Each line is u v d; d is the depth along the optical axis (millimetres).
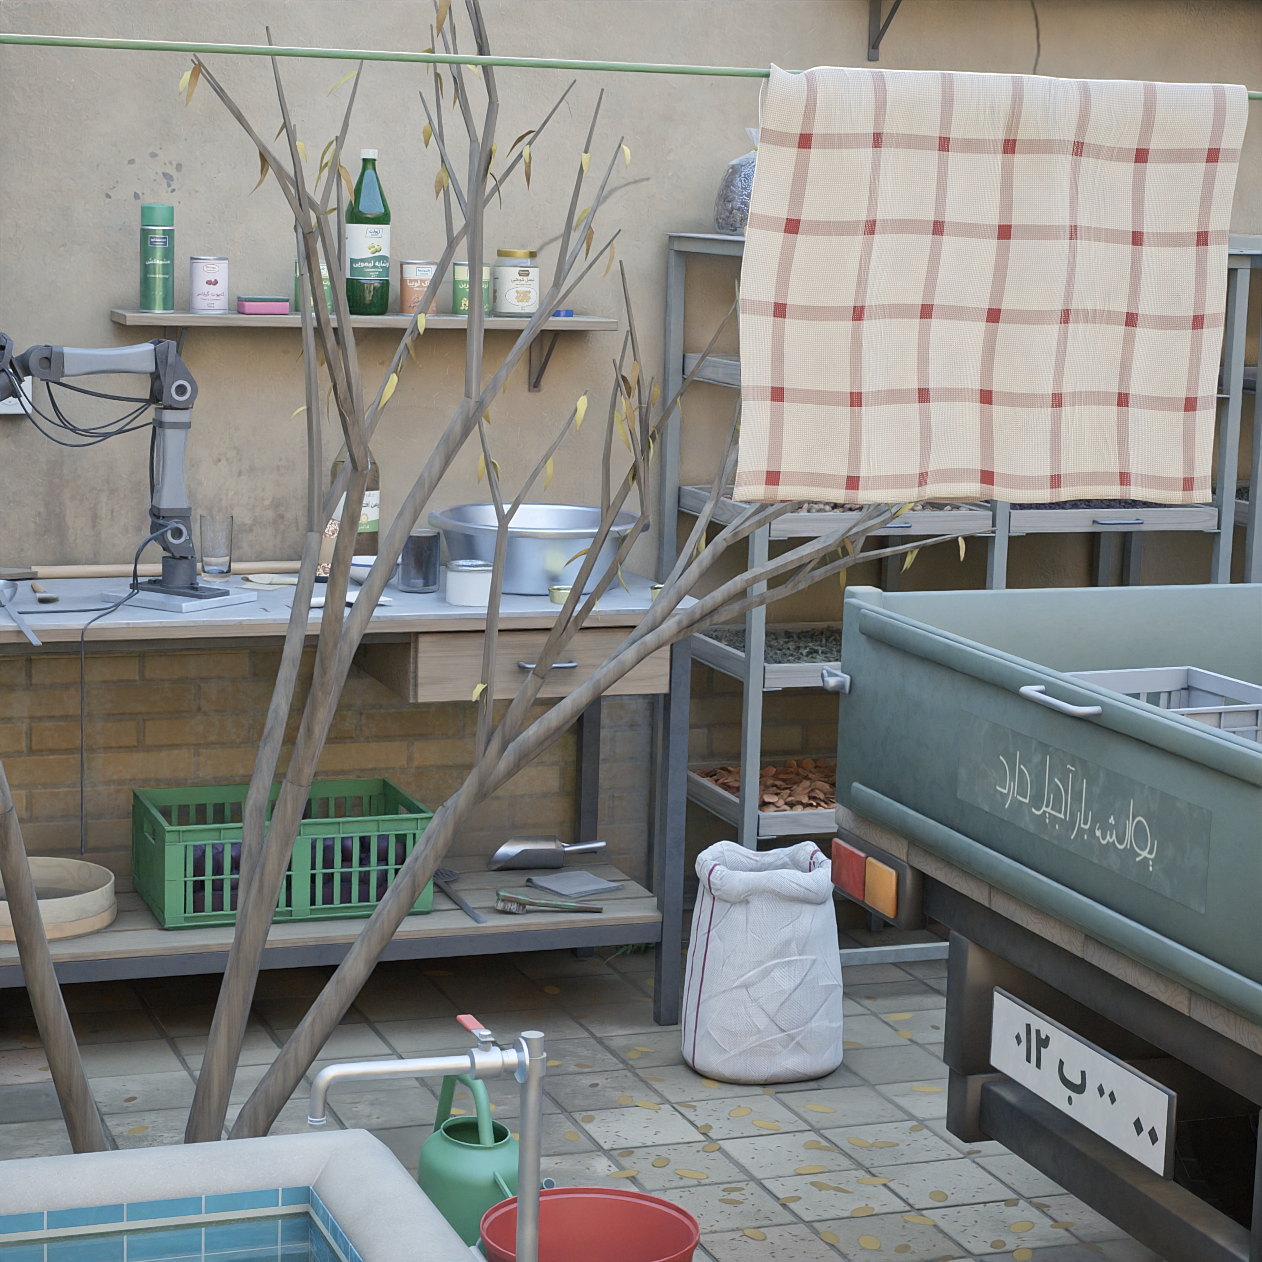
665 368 5869
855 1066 5281
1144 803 3286
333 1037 5361
